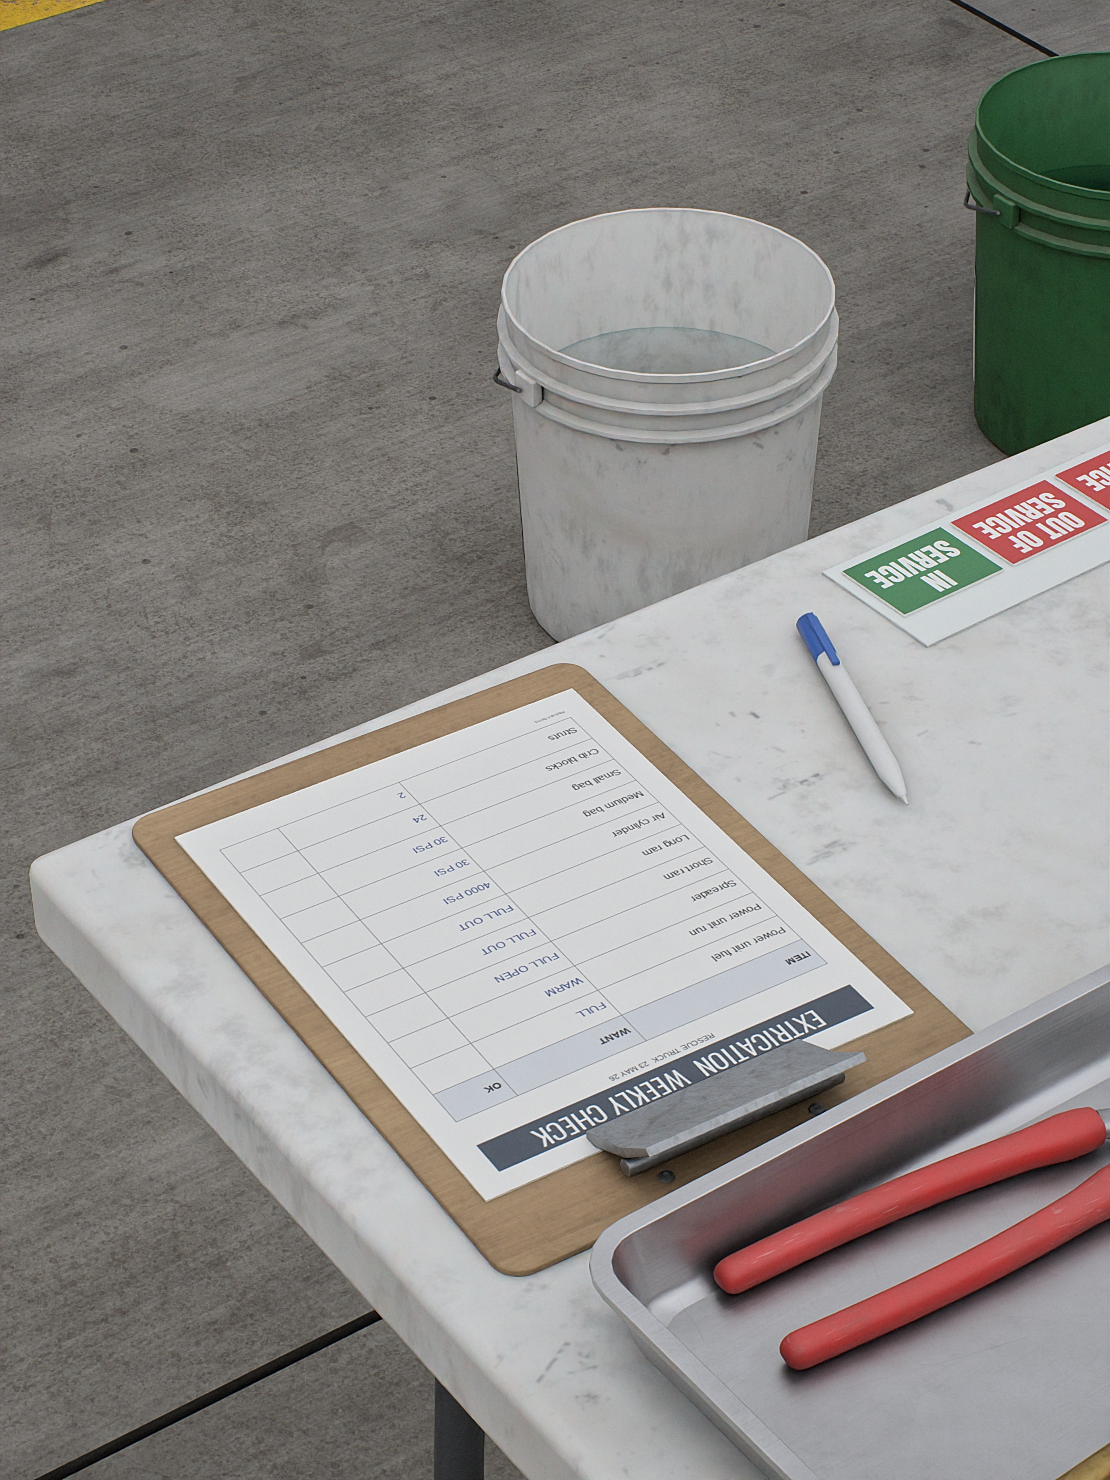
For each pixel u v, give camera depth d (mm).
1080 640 1652
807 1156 1336
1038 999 1455
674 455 2745
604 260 2914
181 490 3105
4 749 2813
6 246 3446
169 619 2952
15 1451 2239
